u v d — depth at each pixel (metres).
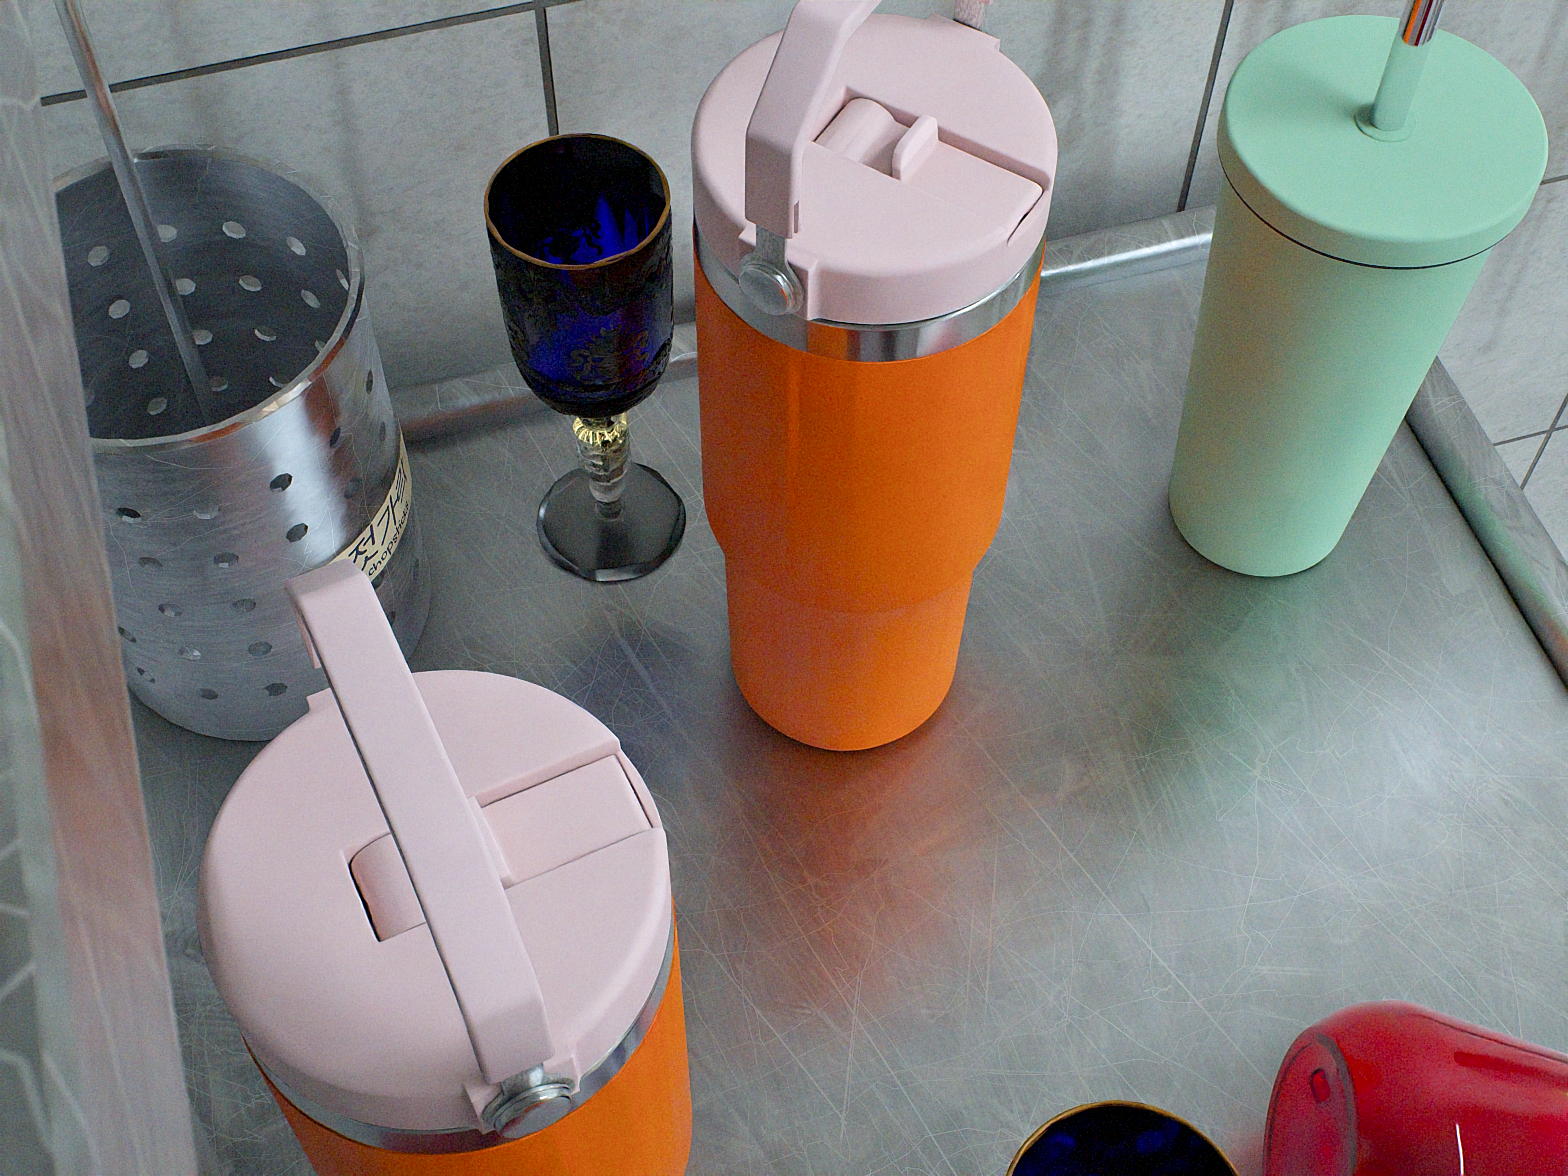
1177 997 0.627
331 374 0.568
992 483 0.566
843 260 0.470
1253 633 0.701
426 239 0.723
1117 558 0.718
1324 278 0.577
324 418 0.574
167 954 0.634
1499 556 0.712
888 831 0.658
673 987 0.413
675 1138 0.466
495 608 0.705
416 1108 0.366
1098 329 0.776
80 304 0.630
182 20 0.620
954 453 0.535
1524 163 0.568
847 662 0.619
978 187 0.487
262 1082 0.611
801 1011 0.624
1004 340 0.510
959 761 0.673
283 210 0.614
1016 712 0.683
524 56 0.669
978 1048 0.618
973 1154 0.600
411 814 0.328
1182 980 0.630
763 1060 0.616
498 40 0.661
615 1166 0.430
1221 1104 0.608
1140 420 0.752
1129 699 0.686
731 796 0.665
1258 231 0.583
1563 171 0.887
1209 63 0.767
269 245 0.632
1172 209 0.830
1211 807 0.663
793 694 0.643
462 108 0.679
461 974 0.328
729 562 0.605
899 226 0.475
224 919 0.378
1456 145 0.572
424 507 0.729
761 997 0.627
